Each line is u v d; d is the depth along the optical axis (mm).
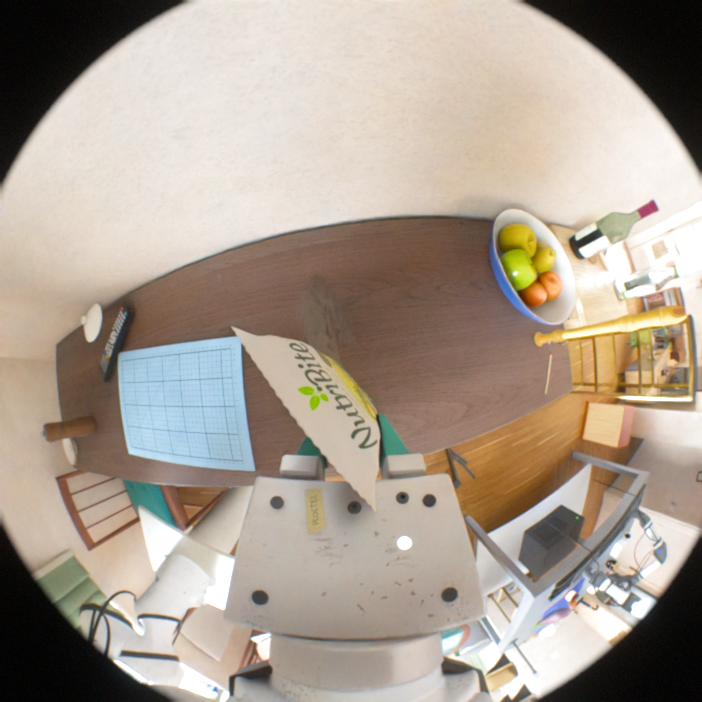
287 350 88
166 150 120
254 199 265
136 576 388
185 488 1080
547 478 1226
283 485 85
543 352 379
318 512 74
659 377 821
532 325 381
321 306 358
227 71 65
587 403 1279
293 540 63
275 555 57
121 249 221
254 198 263
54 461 278
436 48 61
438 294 371
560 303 331
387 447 115
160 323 338
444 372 362
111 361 305
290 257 361
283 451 338
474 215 395
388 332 361
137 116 57
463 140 193
